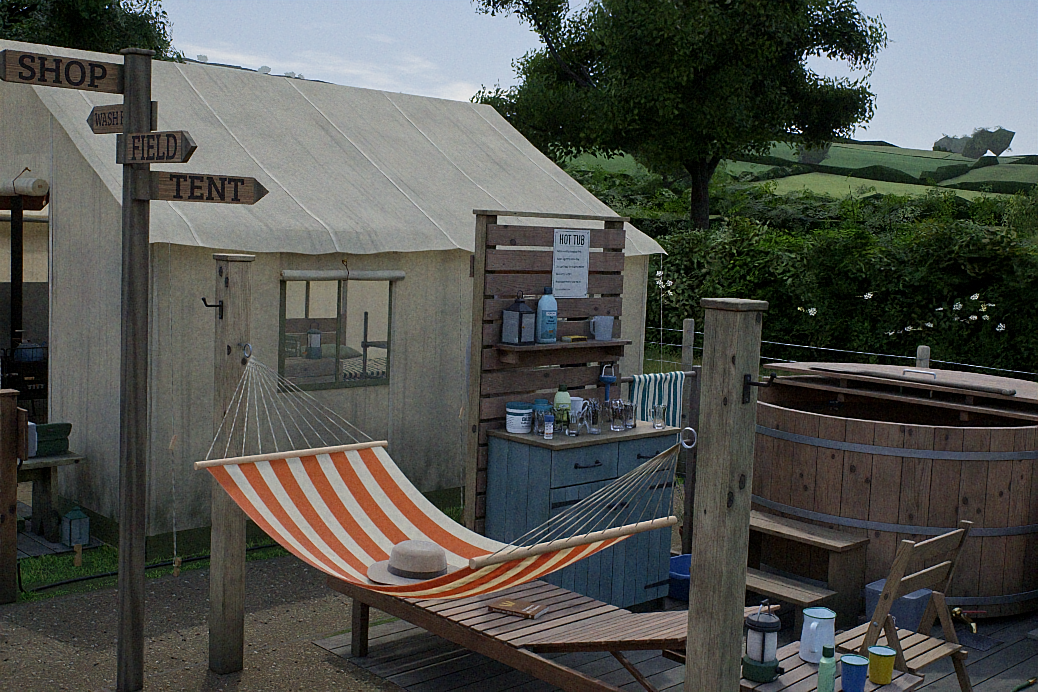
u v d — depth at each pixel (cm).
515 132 950.4
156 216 604.4
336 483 431.7
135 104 427.4
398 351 709.5
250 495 404.4
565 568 518.2
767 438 601.3
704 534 293.2
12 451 536.6
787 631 547.5
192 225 610.5
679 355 1578.4
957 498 556.5
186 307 611.6
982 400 624.9
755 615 364.4
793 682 360.8
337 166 758.4
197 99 761.6
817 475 576.9
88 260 647.0
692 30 3069.0
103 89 426.4
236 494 400.3
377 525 420.1
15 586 543.4
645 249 842.5
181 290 609.2
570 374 569.6
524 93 3322.7
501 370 552.9
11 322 880.7
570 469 514.3
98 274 638.2
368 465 445.2
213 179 448.8
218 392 462.1
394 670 479.7
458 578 321.8
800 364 706.3
